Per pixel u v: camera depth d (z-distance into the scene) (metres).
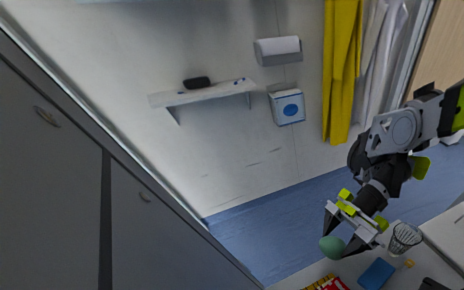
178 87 0.935
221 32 0.870
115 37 0.740
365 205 0.311
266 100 1.176
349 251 0.330
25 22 0.633
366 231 0.300
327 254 0.368
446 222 0.565
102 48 0.744
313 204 1.856
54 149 0.071
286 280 0.445
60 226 0.058
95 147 0.096
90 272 0.060
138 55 0.801
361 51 1.241
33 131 0.067
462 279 0.453
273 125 1.315
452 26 1.312
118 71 0.806
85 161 0.084
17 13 0.616
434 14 1.204
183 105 0.995
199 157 1.228
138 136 0.998
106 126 0.872
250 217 1.750
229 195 1.569
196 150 1.188
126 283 0.071
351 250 0.326
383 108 1.702
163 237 0.114
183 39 0.829
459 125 0.181
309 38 1.051
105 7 0.684
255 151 1.393
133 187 0.111
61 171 0.069
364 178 0.339
